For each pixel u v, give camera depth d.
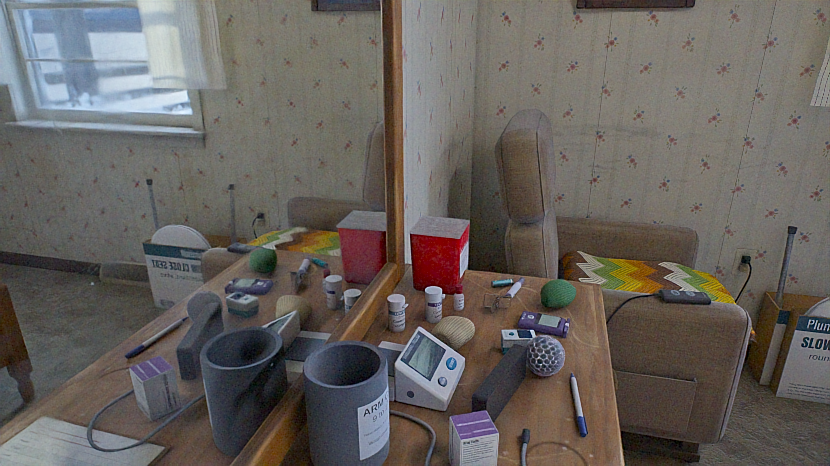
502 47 2.113
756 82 1.935
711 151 2.052
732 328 1.462
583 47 2.039
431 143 1.530
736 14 1.878
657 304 1.514
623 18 1.971
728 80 1.955
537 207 1.596
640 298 1.530
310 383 0.644
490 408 0.750
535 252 1.654
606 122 2.112
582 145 2.166
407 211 1.341
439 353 0.867
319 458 0.681
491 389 0.752
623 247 2.106
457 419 0.681
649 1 1.907
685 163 2.091
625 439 1.806
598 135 2.136
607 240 2.114
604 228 2.117
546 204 1.613
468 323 0.951
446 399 0.792
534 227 1.665
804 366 2.005
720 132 2.021
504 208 1.657
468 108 2.095
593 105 2.102
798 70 1.889
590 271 1.915
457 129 1.906
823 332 1.945
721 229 2.142
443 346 0.887
